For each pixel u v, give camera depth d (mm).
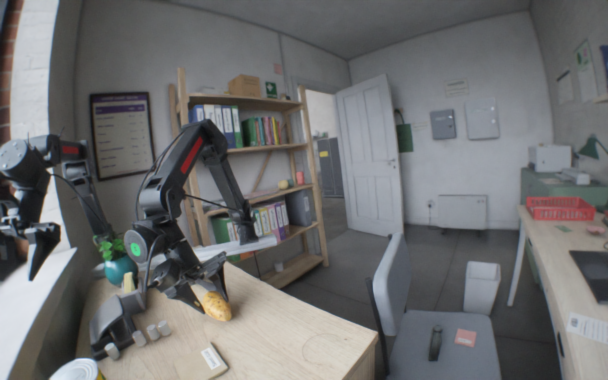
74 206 725
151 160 1318
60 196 548
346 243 2808
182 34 1412
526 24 1507
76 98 912
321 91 2826
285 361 280
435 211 2814
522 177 1805
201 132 505
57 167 555
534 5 1258
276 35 2156
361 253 2454
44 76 434
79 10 770
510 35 1678
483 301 1106
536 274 1107
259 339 332
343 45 2700
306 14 1901
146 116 1275
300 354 292
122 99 1138
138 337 287
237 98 1515
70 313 355
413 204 3023
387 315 508
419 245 2367
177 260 361
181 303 446
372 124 2637
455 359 536
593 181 869
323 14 1930
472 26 1941
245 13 1722
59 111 611
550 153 1353
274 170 2168
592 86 755
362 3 1765
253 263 1962
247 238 741
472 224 2297
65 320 311
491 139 2154
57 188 527
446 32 2177
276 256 2169
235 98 1505
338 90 2996
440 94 2458
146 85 1261
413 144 2859
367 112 2662
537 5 1194
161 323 330
